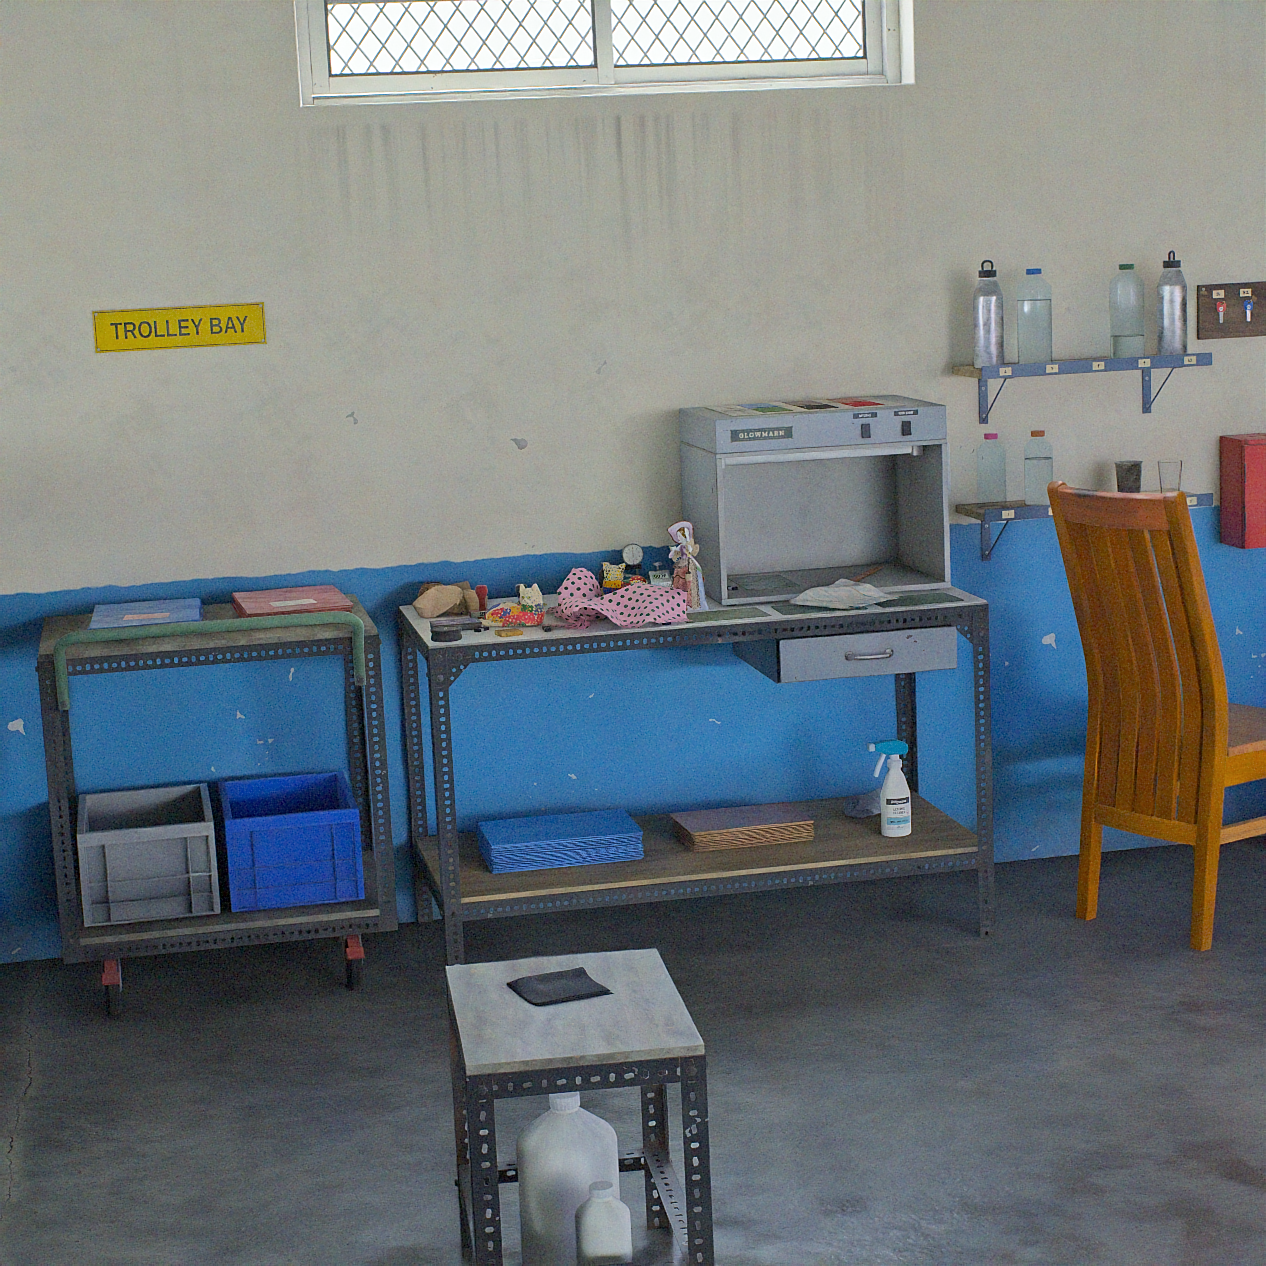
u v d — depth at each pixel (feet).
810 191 19.937
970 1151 14.879
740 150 19.767
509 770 20.189
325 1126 15.772
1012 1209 14.007
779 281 20.002
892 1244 13.614
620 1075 12.067
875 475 20.276
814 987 18.096
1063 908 19.786
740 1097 15.948
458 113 19.269
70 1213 14.564
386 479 19.607
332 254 19.243
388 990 18.481
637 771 20.413
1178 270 20.193
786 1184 14.508
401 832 20.087
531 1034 12.355
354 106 19.099
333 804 19.593
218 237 19.046
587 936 19.618
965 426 20.519
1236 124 20.583
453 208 19.377
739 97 19.698
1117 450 20.826
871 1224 13.891
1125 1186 14.255
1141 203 20.523
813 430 18.863
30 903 19.564
